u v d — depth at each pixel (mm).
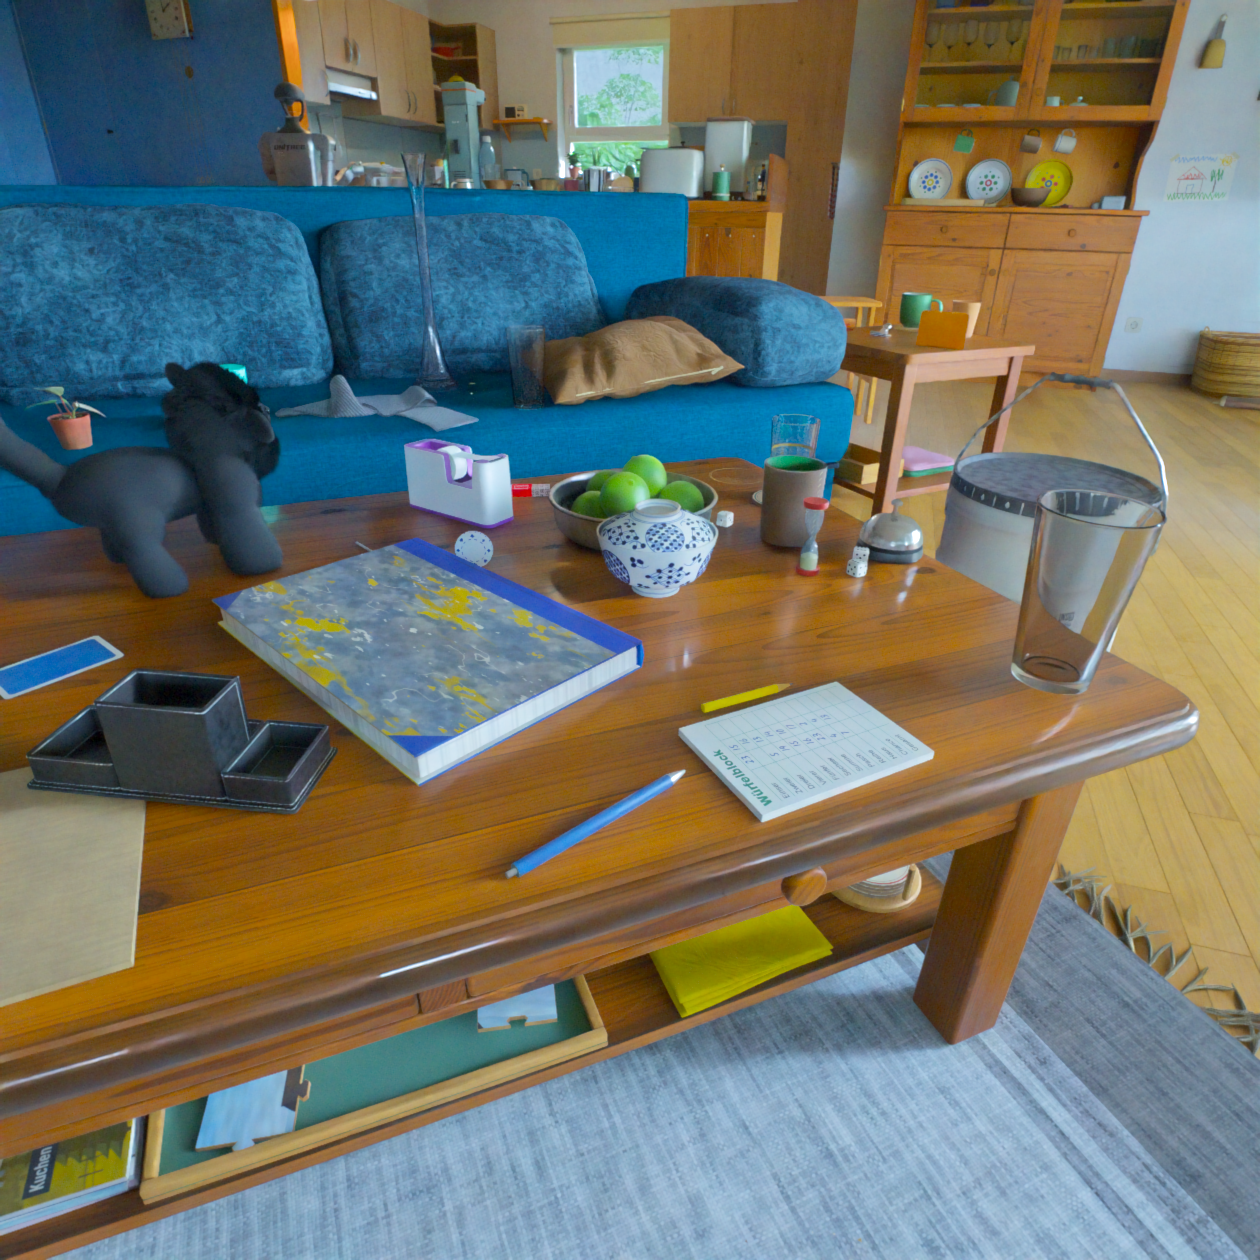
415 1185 709
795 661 675
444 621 679
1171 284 4157
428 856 467
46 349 1514
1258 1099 781
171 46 3932
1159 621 1744
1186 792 1219
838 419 1805
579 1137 749
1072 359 4058
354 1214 687
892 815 513
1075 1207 695
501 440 1462
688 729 574
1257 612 1790
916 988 870
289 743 551
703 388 1747
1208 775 1257
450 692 579
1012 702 621
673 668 663
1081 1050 830
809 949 799
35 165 4370
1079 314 3955
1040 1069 812
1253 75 3681
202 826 487
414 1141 744
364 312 1762
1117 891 1038
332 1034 491
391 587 739
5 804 496
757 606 769
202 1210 687
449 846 474
